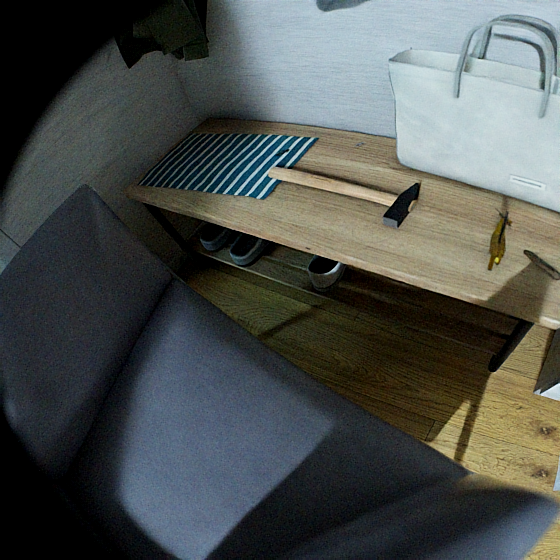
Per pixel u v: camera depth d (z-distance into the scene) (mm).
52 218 332
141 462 387
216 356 507
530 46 464
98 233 397
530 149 543
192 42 502
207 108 840
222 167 723
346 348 1005
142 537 327
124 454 392
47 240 328
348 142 759
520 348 1010
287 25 530
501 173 612
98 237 398
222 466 402
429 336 1026
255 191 683
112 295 437
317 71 644
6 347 276
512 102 474
